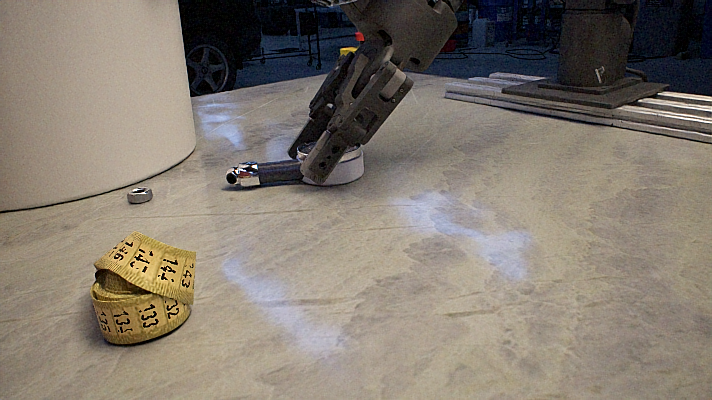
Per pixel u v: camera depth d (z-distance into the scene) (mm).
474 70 5945
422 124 586
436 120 599
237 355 228
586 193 376
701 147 459
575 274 275
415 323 243
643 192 372
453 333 234
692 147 460
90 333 248
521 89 609
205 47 4663
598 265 282
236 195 410
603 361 211
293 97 777
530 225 332
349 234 334
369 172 444
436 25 392
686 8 6145
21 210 406
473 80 725
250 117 667
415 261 297
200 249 326
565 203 361
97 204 409
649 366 207
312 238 332
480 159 460
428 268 289
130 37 414
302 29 11918
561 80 598
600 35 555
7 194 396
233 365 222
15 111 375
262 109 709
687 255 286
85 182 416
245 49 4965
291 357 225
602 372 205
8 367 227
